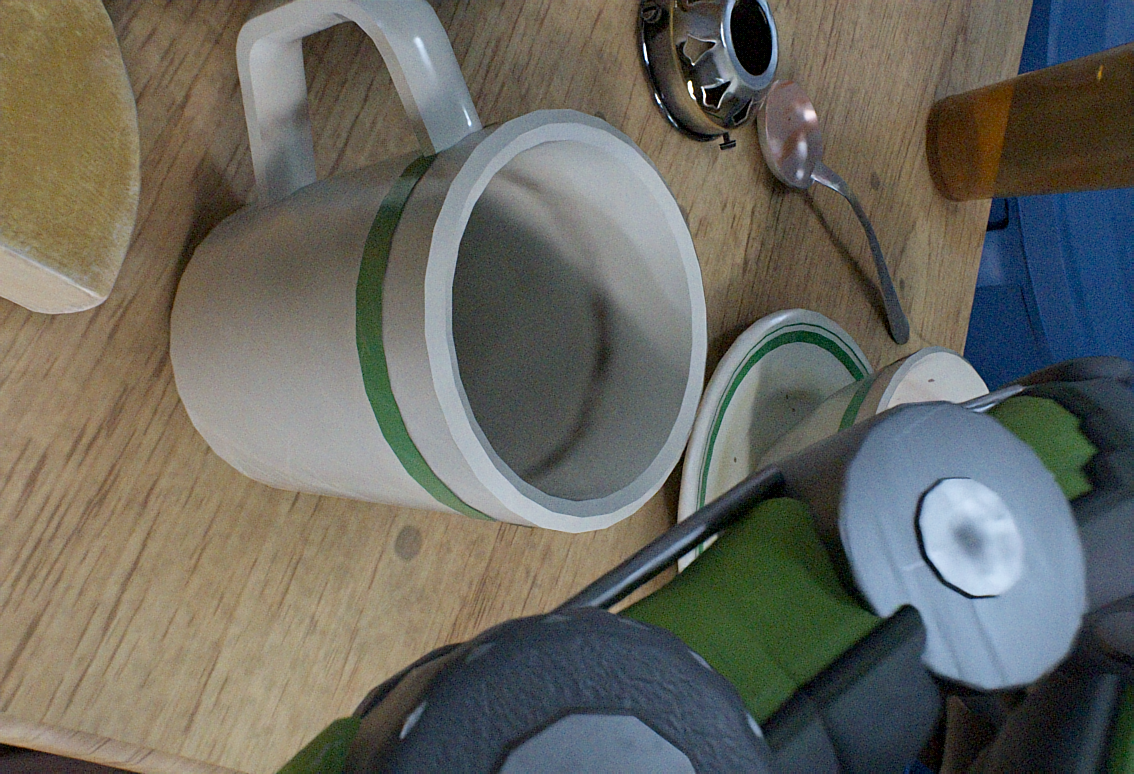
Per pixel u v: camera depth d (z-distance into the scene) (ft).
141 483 0.775
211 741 0.808
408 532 0.952
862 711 0.197
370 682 0.915
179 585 0.793
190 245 0.812
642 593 1.203
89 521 0.749
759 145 1.453
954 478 0.223
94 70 0.682
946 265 1.921
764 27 1.372
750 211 1.427
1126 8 2.978
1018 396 0.269
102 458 0.757
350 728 0.182
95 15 0.687
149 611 0.777
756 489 0.236
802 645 0.203
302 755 0.184
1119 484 0.245
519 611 1.053
